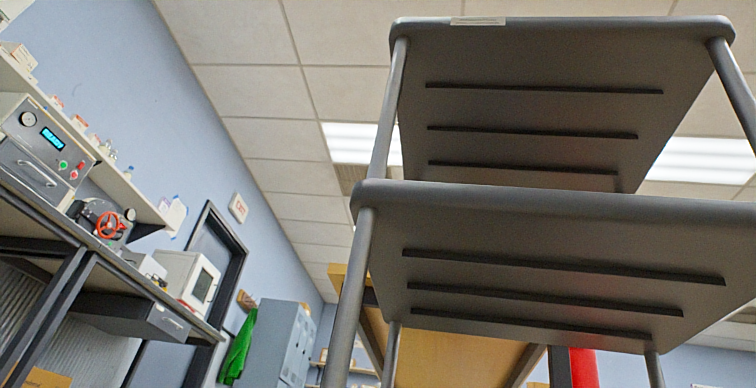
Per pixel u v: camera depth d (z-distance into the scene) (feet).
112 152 8.961
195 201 12.450
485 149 3.194
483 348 5.789
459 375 7.198
